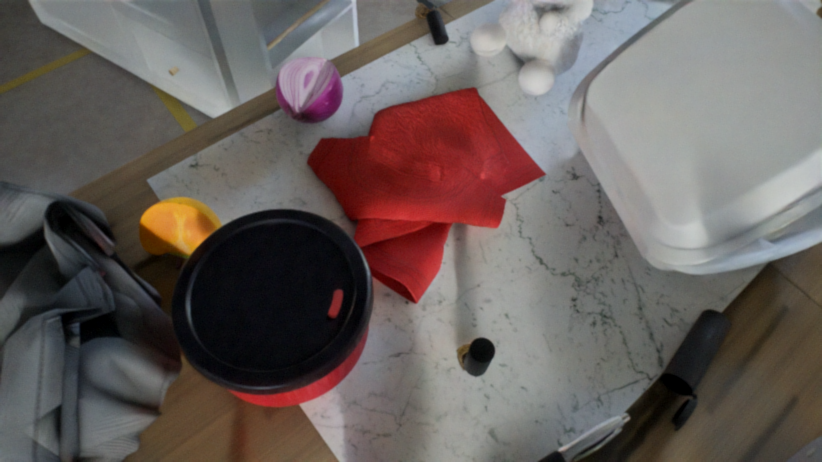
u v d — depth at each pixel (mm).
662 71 458
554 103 617
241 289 403
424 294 486
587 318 476
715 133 417
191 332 380
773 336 470
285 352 378
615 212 538
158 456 408
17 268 445
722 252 416
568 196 547
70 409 352
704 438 423
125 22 1667
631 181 462
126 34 1724
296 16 1565
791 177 381
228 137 580
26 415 339
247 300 398
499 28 635
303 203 536
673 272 503
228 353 376
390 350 457
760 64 406
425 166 538
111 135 1767
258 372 366
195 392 435
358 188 516
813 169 377
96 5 1711
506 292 488
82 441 360
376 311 476
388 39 672
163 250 482
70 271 413
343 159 544
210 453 410
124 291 422
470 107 600
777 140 387
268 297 400
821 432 425
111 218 523
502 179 554
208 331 384
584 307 482
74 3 1795
